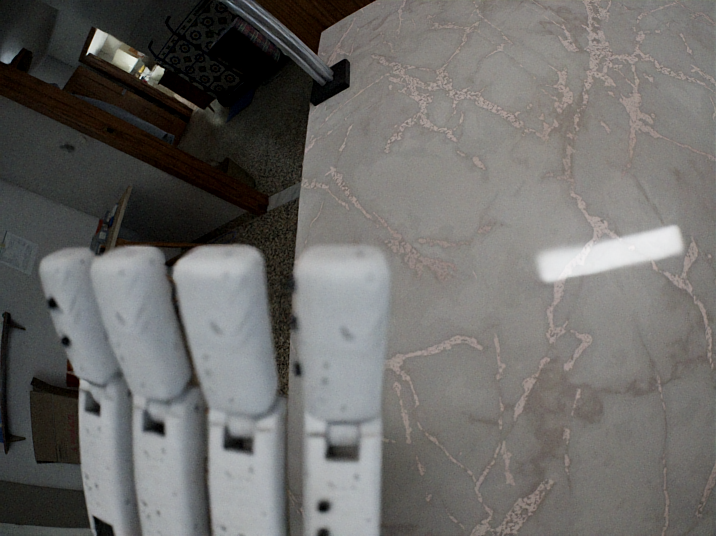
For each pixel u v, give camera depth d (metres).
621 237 0.144
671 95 0.119
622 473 0.101
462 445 0.172
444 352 0.200
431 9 0.309
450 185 0.232
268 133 2.027
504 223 0.198
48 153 0.956
